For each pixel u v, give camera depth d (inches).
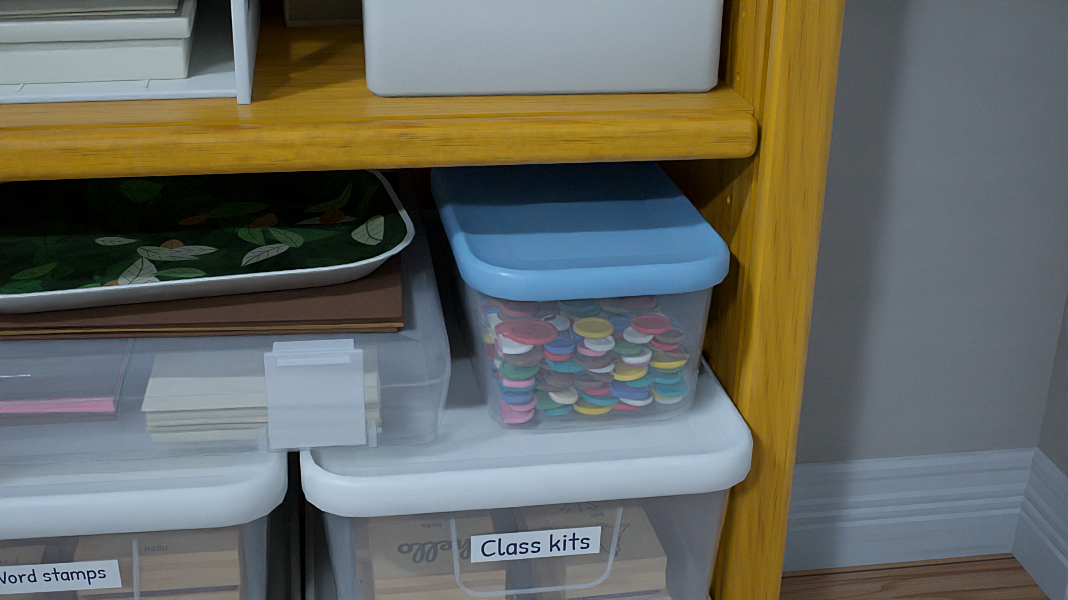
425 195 37.02
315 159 23.96
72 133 23.29
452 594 26.47
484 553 25.38
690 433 26.28
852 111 39.06
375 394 24.17
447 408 27.02
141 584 25.12
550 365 25.84
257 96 25.56
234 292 25.14
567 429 26.33
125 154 23.39
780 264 25.80
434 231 36.01
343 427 24.11
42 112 24.35
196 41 28.91
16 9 25.56
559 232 26.42
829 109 24.73
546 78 25.74
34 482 24.13
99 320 24.20
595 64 25.76
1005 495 45.03
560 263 24.90
